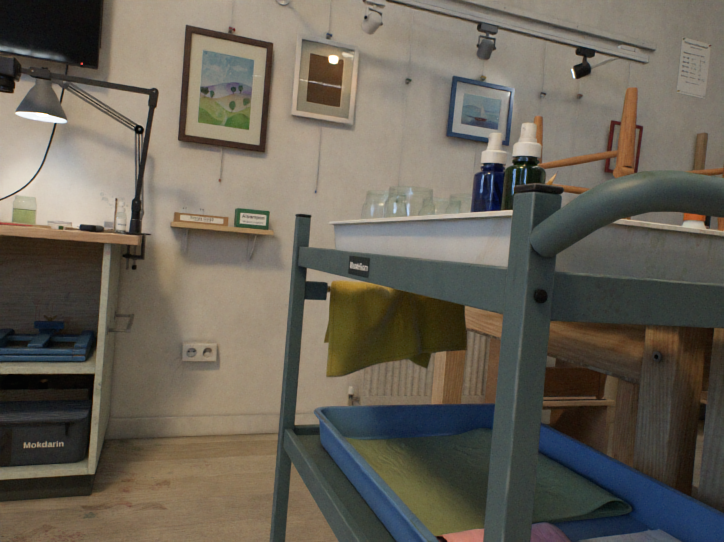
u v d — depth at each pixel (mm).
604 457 803
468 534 585
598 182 2982
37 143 2097
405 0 2218
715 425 757
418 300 1073
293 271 936
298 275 936
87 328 2168
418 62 2594
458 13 2299
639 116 3048
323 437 887
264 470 2049
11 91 1716
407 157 2603
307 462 804
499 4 2690
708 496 760
